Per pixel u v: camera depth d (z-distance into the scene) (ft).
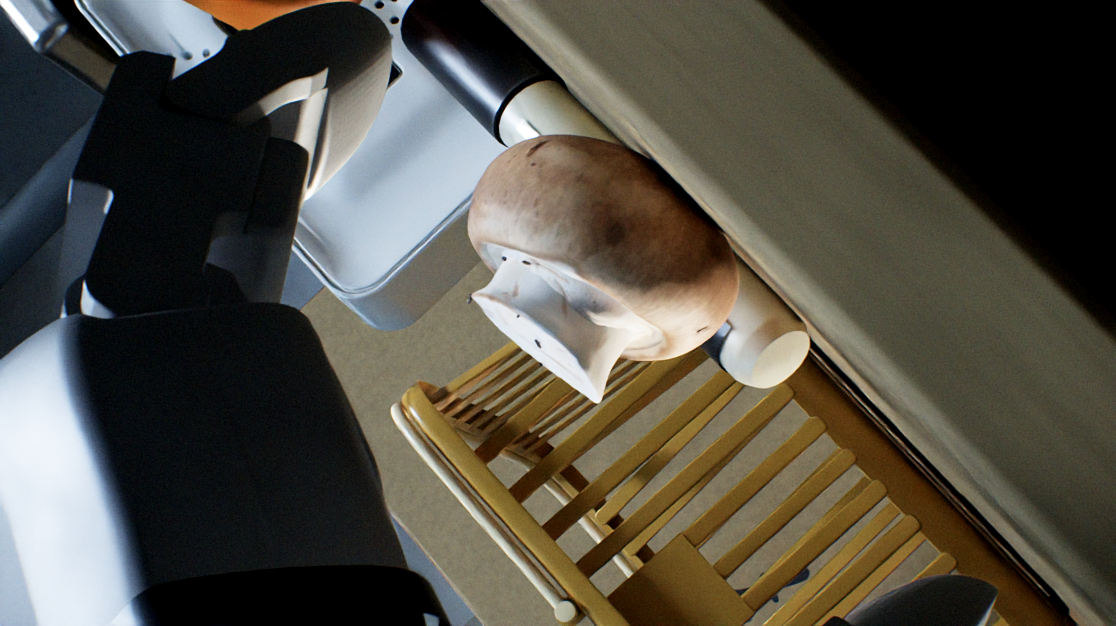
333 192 1.956
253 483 0.712
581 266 1.192
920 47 1.213
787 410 2.222
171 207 0.837
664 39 1.135
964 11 1.210
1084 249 1.156
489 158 1.928
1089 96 1.176
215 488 0.705
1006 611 1.562
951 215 1.065
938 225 1.066
